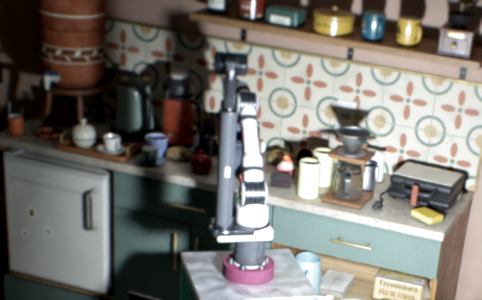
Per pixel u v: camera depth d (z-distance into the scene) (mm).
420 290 3901
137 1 3973
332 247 3612
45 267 4044
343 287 3977
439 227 3487
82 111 3975
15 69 4275
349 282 4024
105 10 3936
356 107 3853
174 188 3720
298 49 3845
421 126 3804
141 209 3802
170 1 3930
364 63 3774
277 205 3596
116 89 4150
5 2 4160
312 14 3772
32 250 4030
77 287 4073
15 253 4063
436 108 3757
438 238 3451
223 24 3630
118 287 3983
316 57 3826
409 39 3493
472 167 3806
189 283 3348
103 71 3991
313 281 3813
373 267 4096
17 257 4068
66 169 3823
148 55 4042
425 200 3618
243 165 3214
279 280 3345
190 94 3867
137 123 3950
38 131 3945
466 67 3418
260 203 3223
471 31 3417
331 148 3956
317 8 3757
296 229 3629
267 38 3866
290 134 3986
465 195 3799
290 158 3916
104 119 4138
